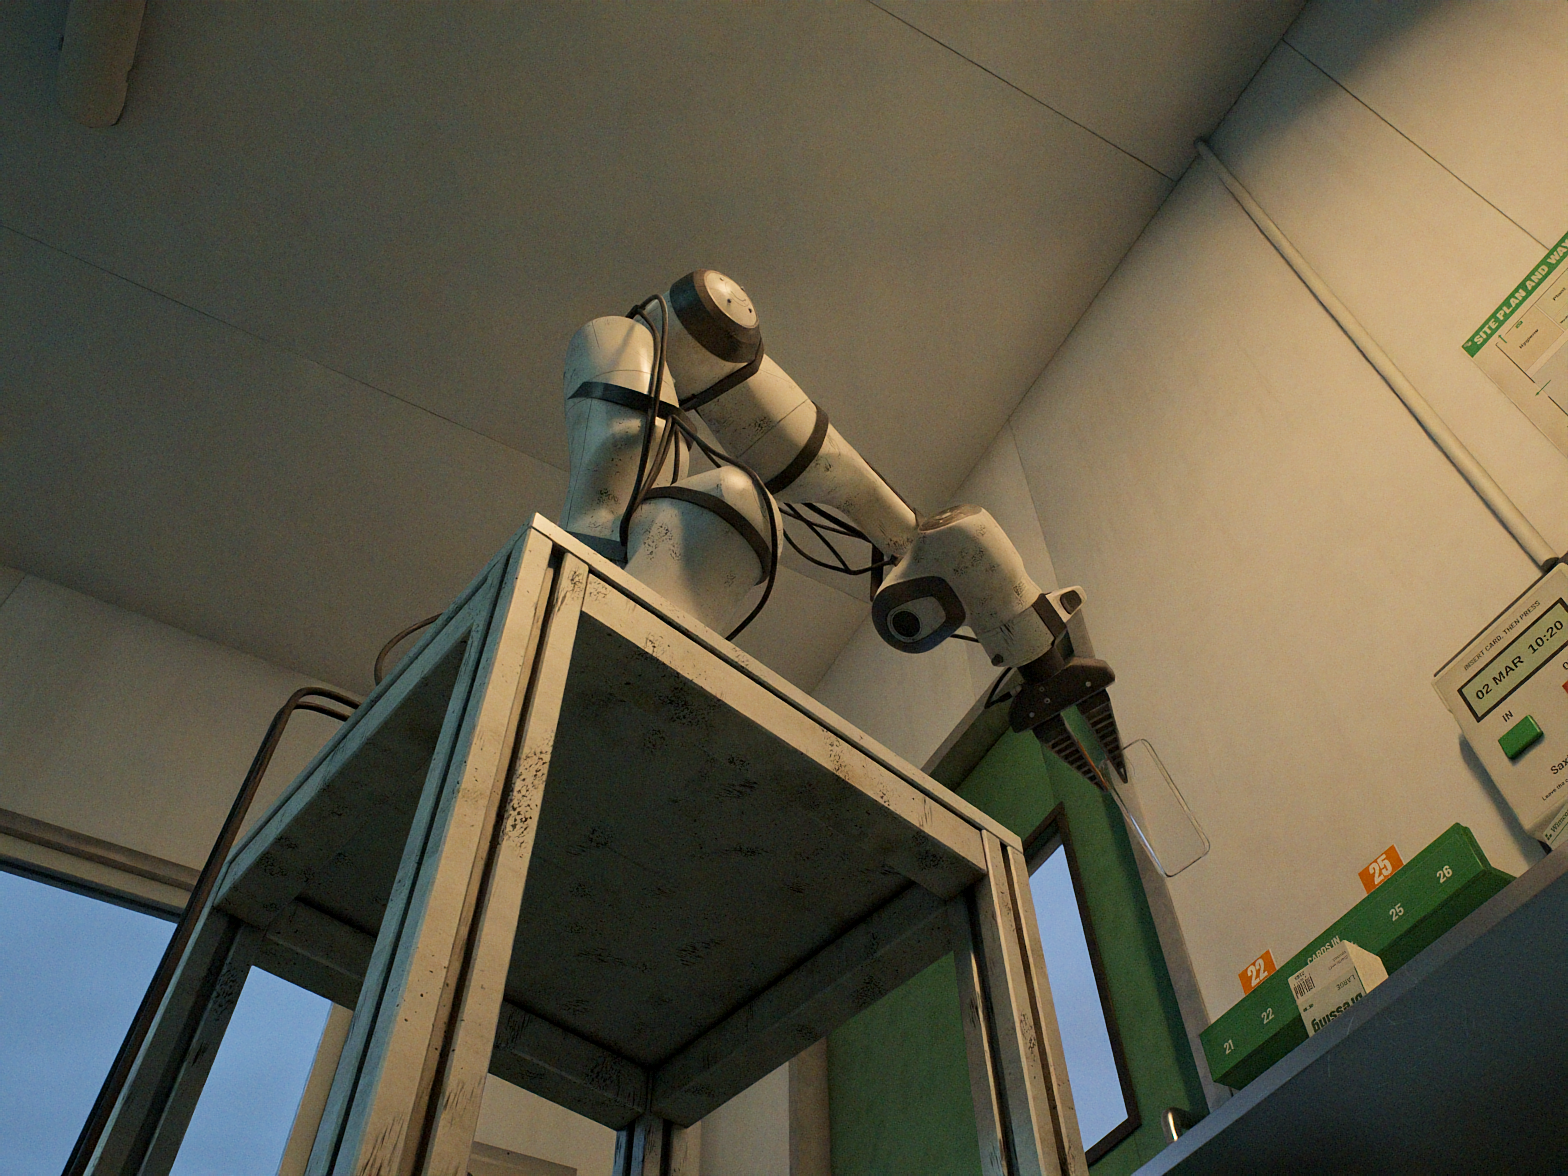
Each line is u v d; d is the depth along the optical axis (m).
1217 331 2.168
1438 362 1.644
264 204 2.544
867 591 3.115
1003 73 2.395
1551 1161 1.099
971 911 0.801
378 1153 0.408
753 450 1.403
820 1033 0.898
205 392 2.793
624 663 0.697
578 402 1.198
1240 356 2.073
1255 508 1.880
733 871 0.854
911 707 2.714
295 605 3.141
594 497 1.142
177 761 2.906
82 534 3.016
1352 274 1.883
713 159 2.491
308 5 2.325
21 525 3.001
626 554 1.077
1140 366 2.369
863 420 2.834
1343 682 1.579
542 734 0.589
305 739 3.127
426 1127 0.432
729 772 0.799
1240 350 2.080
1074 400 2.567
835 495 1.488
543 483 2.931
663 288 2.649
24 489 2.942
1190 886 1.691
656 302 1.323
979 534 1.379
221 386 2.784
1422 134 1.859
